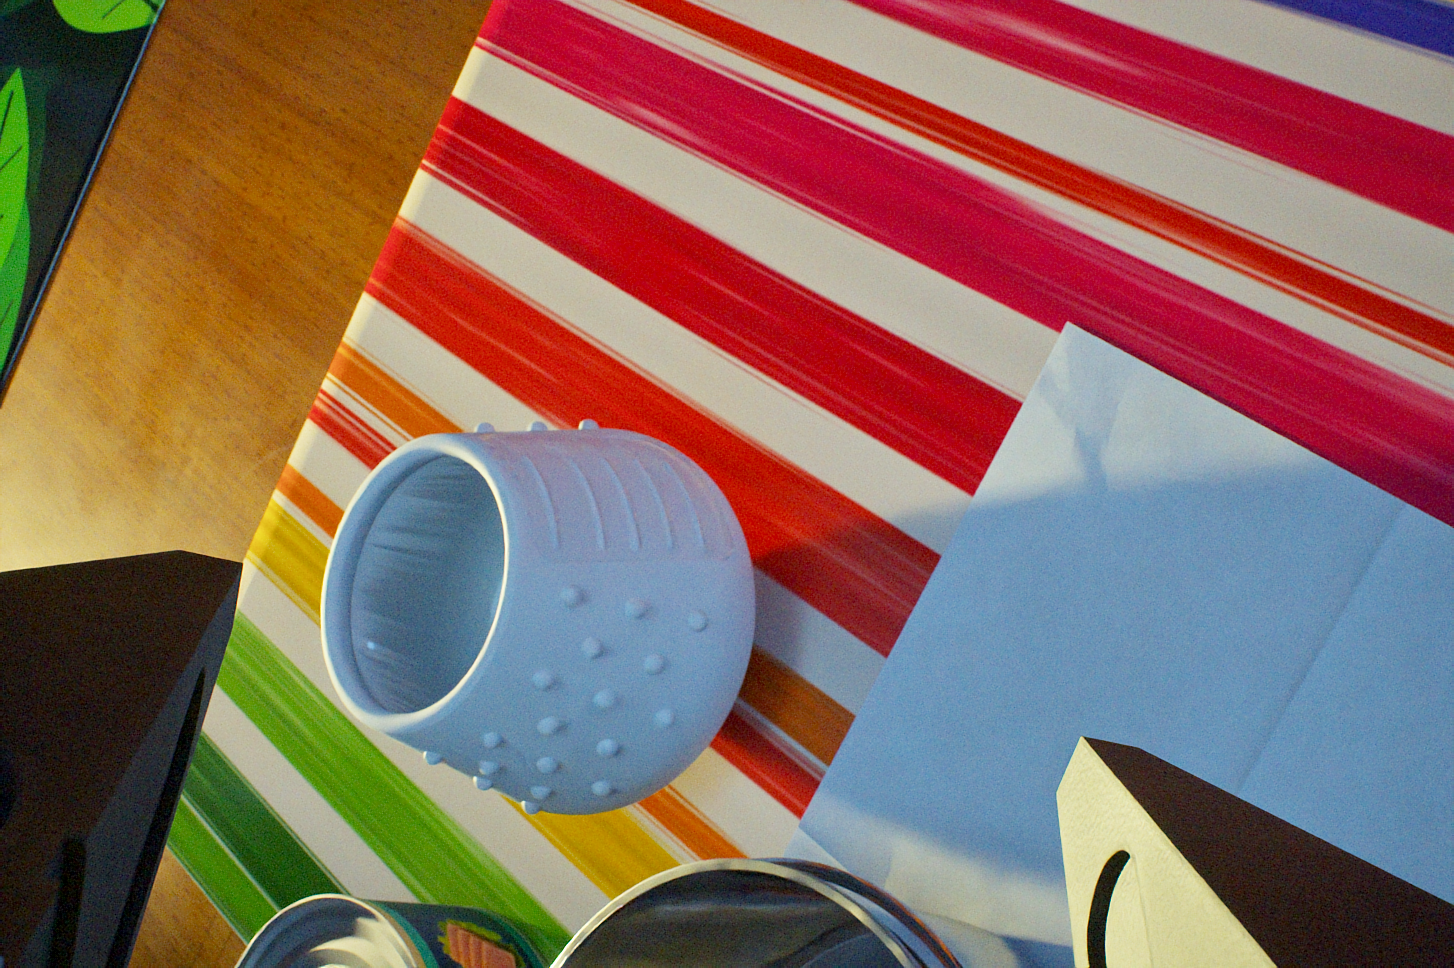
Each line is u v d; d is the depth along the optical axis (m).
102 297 0.704
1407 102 0.391
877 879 0.438
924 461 0.452
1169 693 0.400
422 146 0.599
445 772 0.538
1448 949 0.116
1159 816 0.128
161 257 0.683
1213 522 0.401
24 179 0.757
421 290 0.584
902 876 0.434
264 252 0.643
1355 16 0.402
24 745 0.096
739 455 0.489
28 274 0.741
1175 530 0.406
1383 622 0.374
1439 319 0.378
